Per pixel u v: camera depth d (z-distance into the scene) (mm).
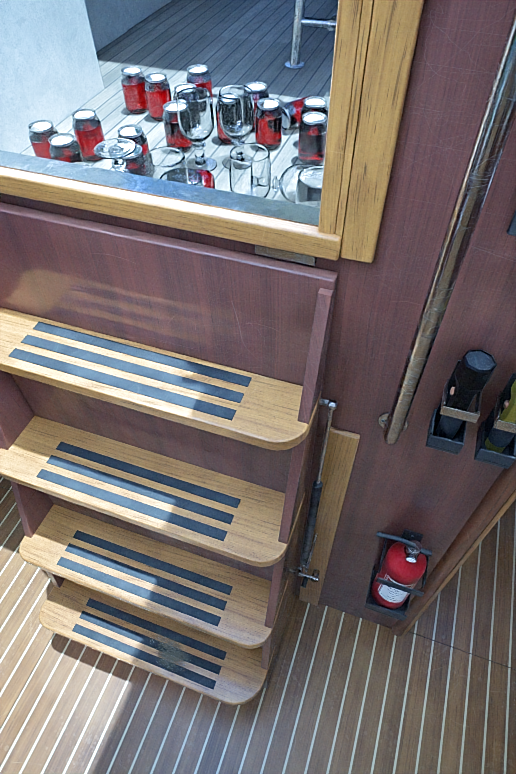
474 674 1504
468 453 834
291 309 697
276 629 1216
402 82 461
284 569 1004
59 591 1406
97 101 1441
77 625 1349
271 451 888
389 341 712
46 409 1072
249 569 1140
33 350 865
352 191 554
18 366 843
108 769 1375
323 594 1563
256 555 913
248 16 1891
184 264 703
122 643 1321
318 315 662
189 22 1858
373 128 499
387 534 1031
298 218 624
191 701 1471
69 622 1356
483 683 1489
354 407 846
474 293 610
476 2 412
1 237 792
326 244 606
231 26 1824
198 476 1015
